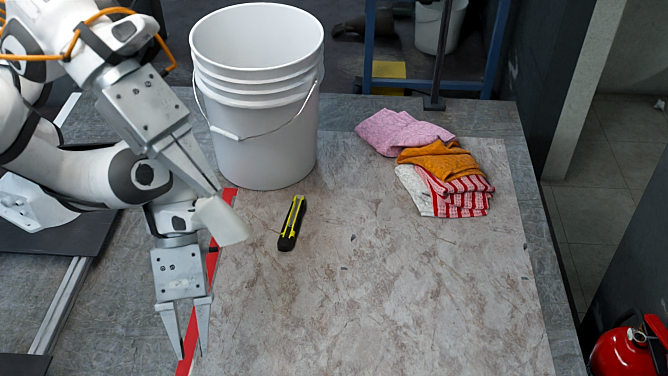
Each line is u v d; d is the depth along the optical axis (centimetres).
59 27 79.0
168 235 100.3
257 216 149.8
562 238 245.0
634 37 297.9
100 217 144.4
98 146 98.3
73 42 77.2
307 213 150.7
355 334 125.7
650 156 282.4
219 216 86.3
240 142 145.6
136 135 81.1
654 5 286.6
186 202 100.1
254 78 131.9
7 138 77.4
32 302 131.1
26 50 82.2
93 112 180.4
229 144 147.8
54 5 78.3
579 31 221.4
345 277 136.4
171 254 101.1
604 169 275.5
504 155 167.4
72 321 127.7
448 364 120.9
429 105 182.4
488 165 164.3
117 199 91.1
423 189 149.7
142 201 93.3
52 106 306.5
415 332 126.2
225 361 120.9
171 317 102.9
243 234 87.4
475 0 384.4
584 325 185.8
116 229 146.7
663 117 304.3
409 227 147.6
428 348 123.5
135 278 136.0
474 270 138.2
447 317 128.9
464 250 142.4
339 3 389.1
